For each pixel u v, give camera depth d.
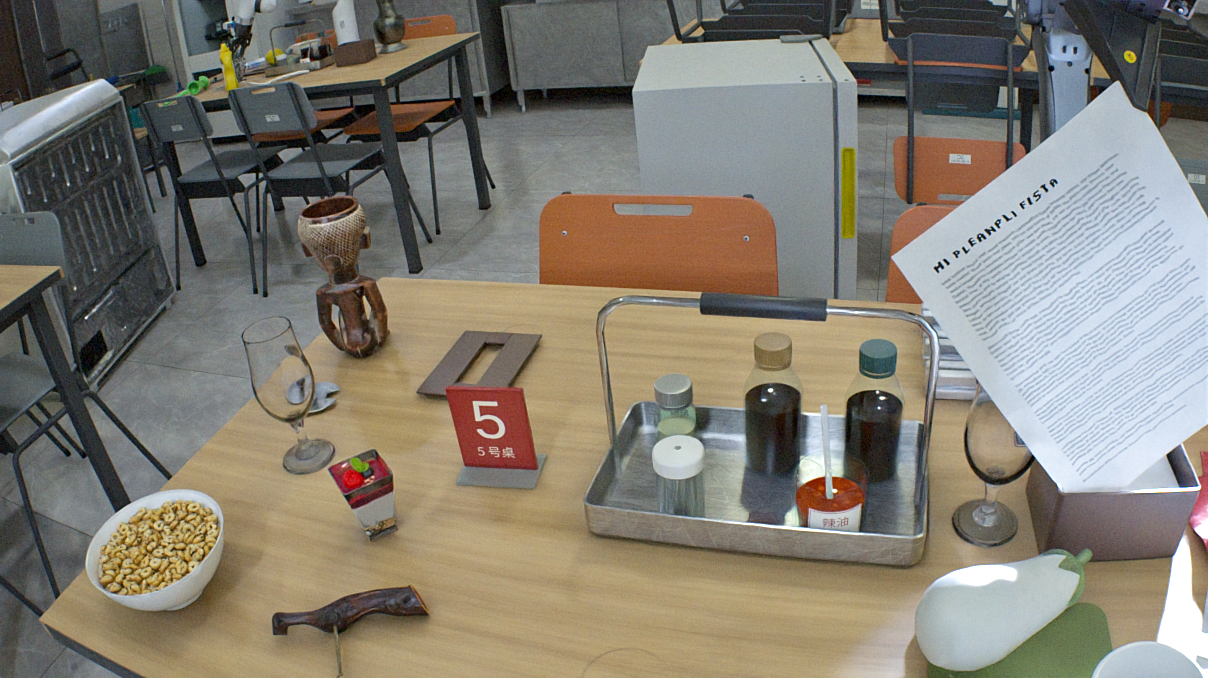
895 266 1.177
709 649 0.613
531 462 0.817
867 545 0.654
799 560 0.685
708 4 4.362
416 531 0.764
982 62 2.100
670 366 0.972
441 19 3.491
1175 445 0.577
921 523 0.674
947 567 0.651
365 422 0.930
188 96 2.767
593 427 0.884
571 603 0.670
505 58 5.019
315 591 0.699
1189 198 0.487
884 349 0.706
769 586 0.664
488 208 3.616
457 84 4.920
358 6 4.813
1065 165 0.518
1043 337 0.569
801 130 1.685
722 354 0.982
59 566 1.790
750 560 0.692
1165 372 0.556
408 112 3.503
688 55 1.949
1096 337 0.558
